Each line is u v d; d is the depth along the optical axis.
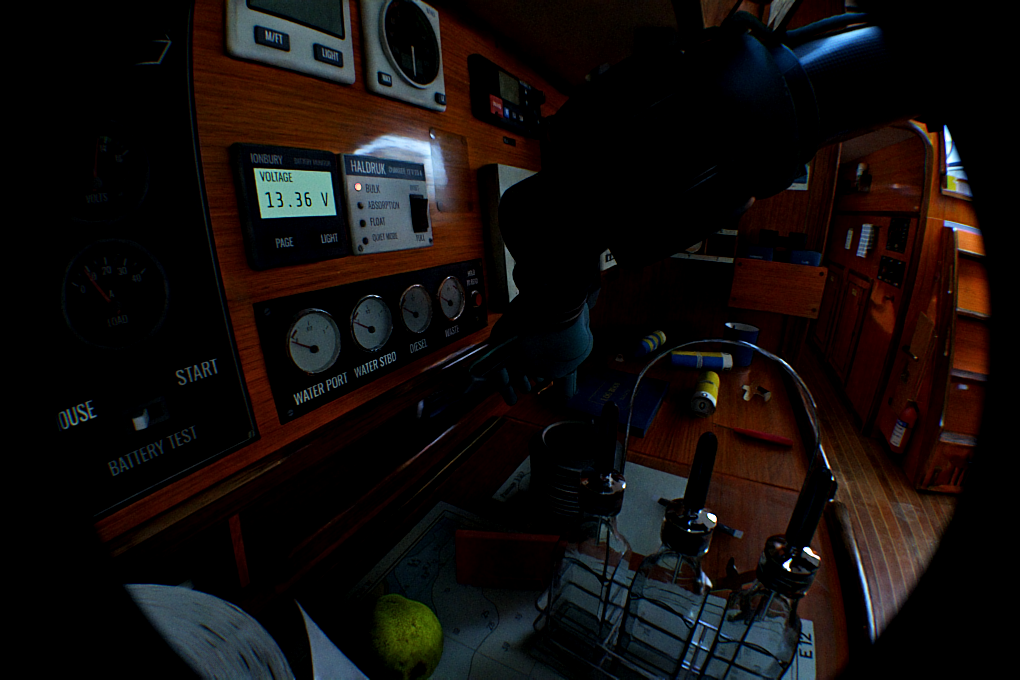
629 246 0.205
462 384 0.345
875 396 2.153
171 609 0.105
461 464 0.568
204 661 0.091
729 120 0.168
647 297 1.148
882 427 2.116
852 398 2.499
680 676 0.296
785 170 0.177
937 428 1.620
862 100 0.164
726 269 1.040
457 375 0.349
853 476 1.859
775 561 0.202
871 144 2.369
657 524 0.468
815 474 0.191
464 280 0.476
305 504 0.474
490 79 0.485
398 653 0.261
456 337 0.466
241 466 0.254
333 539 0.420
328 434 0.307
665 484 0.540
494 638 0.330
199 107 0.216
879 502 1.658
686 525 0.229
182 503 0.216
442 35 0.418
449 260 0.454
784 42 0.175
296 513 0.458
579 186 0.212
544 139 0.665
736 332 0.946
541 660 0.307
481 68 0.466
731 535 0.449
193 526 0.215
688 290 1.095
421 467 0.552
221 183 0.234
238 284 0.249
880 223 2.403
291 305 0.282
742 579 0.365
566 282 0.317
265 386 0.269
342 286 0.322
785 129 0.164
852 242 2.947
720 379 0.890
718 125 0.171
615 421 0.253
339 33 0.287
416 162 0.397
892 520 1.534
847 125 0.174
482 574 0.375
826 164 0.871
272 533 0.424
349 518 0.439
